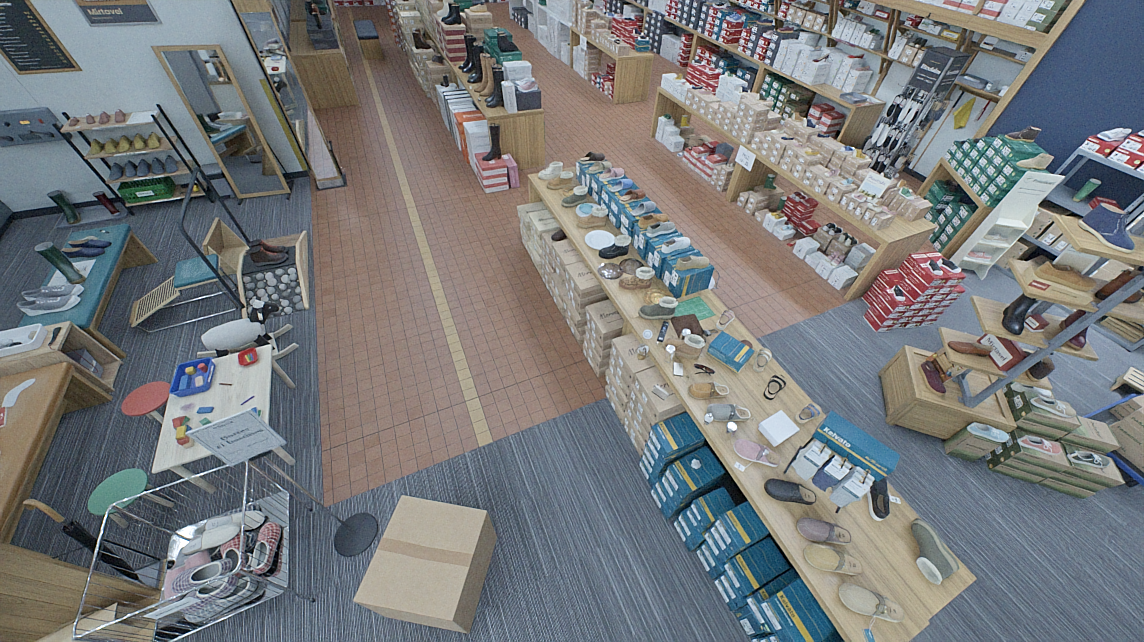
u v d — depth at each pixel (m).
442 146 6.381
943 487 3.167
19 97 4.023
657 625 2.473
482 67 5.688
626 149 6.704
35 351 2.881
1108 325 4.428
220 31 4.310
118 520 2.587
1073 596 2.717
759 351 2.901
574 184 4.329
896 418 3.436
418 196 5.409
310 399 3.336
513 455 3.126
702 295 3.297
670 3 9.543
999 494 3.157
